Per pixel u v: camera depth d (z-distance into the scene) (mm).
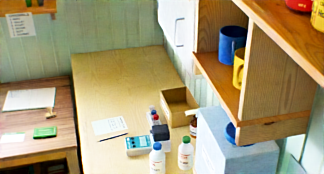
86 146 1757
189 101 2009
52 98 2272
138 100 2058
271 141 1185
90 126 1872
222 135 1201
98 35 2457
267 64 877
